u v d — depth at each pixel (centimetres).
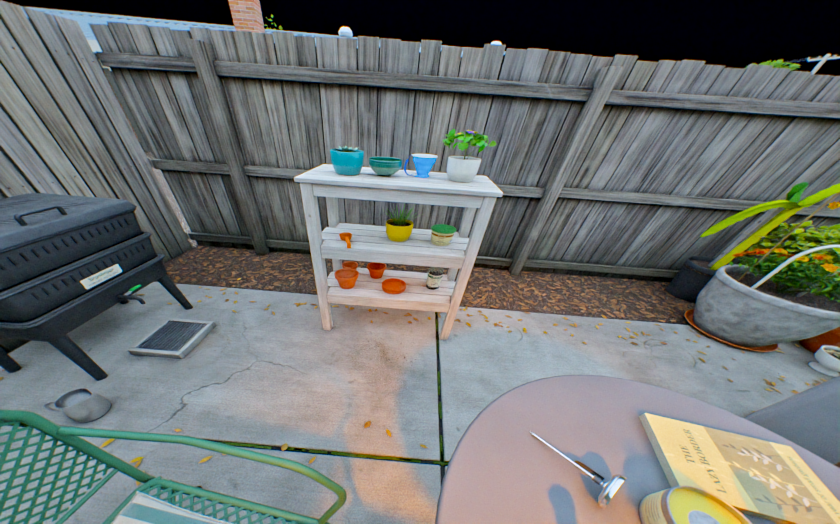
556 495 38.0
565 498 37.7
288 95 153.8
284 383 119.3
